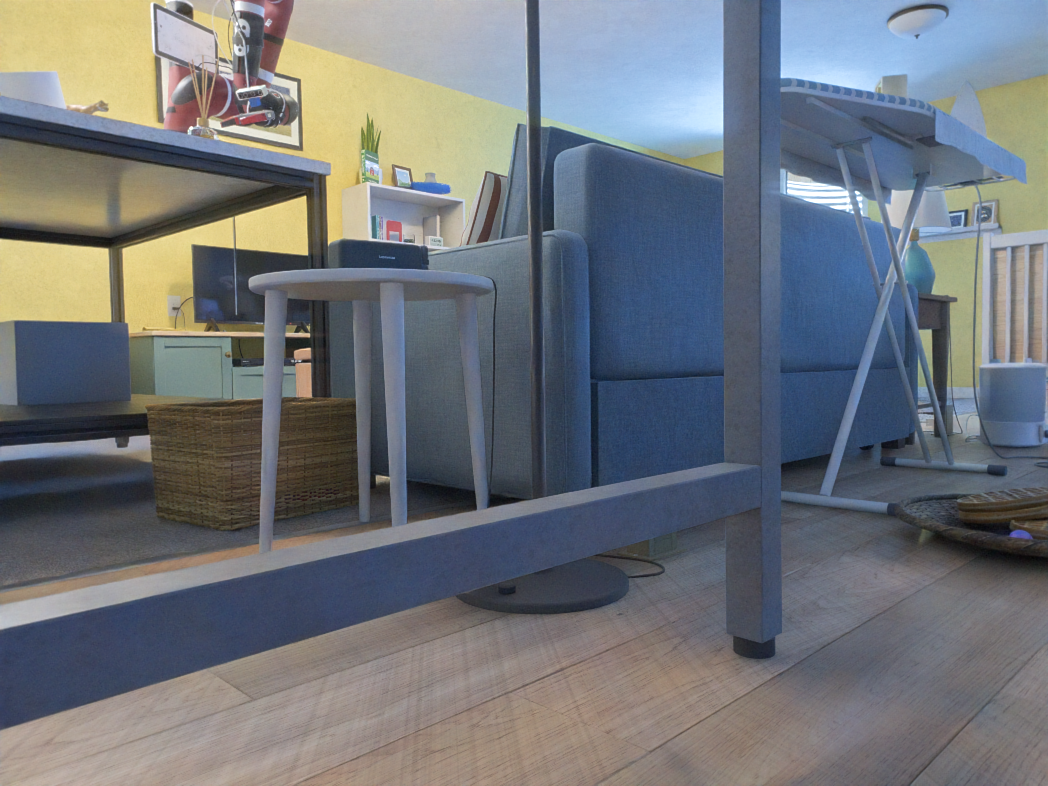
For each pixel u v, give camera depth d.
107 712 0.796
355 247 1.367
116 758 0.703
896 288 2.744
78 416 1.810
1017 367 2.850
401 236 5.320
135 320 4.272
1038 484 2.089
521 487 1.635
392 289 1.308
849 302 2.461
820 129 1.833
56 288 4.008
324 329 2.261
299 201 4.942
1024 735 0.722
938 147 2.016
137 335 4.037
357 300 1.642
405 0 4.378
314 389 2.263
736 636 0.924
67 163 2.103
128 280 4.245
